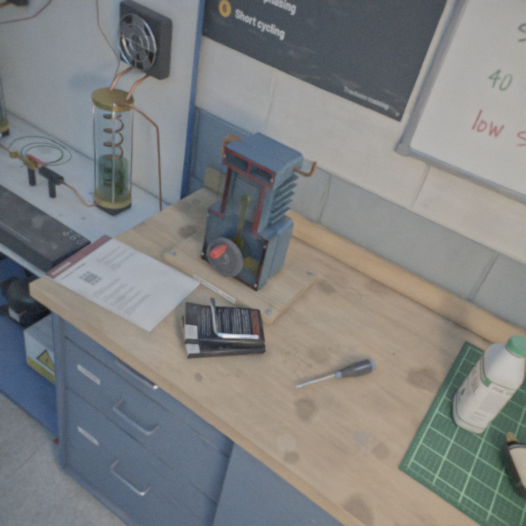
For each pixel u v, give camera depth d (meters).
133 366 1.213
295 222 1.609
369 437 1.146
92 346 1.407
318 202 1.558
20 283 2.149
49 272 1.337
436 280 1.463
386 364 1.309
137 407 1.418
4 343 2.129
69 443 1.749
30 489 1.869
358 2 1.262
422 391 1.267
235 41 1.477
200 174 1.764
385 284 1.531
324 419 1.158
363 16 1.269
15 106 2.034
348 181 1.479
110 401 1.484
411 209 1.415
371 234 1.509
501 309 1.402
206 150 1.705
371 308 1.452
